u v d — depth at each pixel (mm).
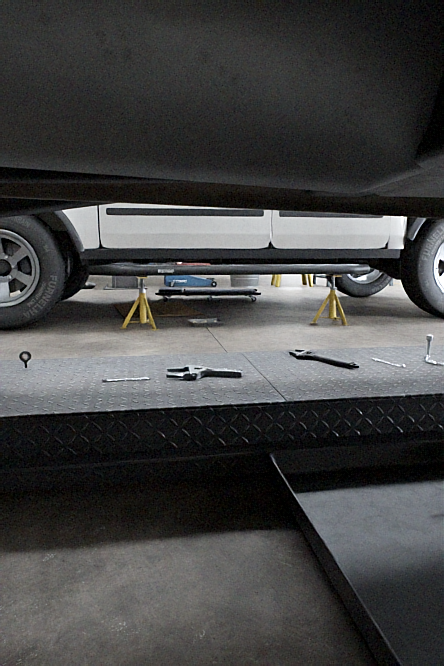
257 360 1448
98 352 2385
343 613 681
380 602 648
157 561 794
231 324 3263
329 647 623
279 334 2887
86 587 733
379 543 778
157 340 2696
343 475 1011
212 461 1057
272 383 1202
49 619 669
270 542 846
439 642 581
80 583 742
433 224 3380
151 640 634
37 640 633
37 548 828
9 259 3000
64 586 735
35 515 930
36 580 748
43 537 860
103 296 5140
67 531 878
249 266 3092
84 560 796
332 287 3283
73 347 2504
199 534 870
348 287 4963
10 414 976
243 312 3871
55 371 1317
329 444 1045
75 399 1073
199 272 3034
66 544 839
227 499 991
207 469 1059
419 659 557
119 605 696
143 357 1486
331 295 3295
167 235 3038
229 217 3080
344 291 5003
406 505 893
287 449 1019
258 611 685
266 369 1341
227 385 1184
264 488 1037
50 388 1157
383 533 805
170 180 612
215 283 6317
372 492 941
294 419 1073
